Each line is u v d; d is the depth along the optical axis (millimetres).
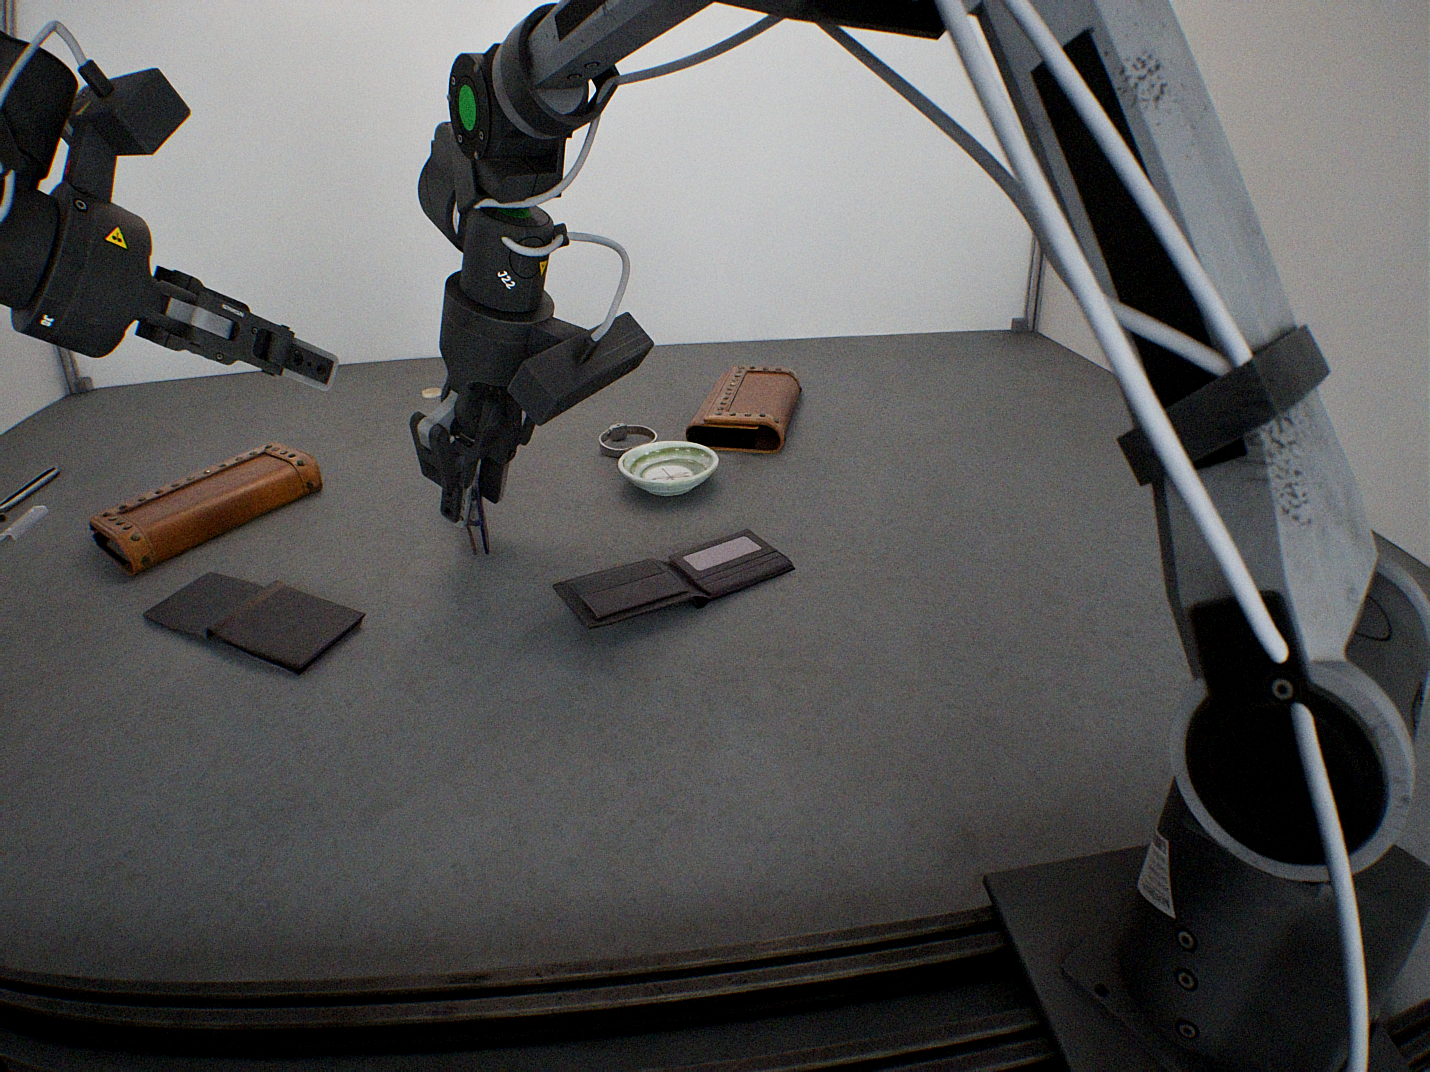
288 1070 266
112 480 761
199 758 410
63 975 266
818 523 652
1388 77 556
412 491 720
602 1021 281
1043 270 1181
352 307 1089
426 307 1104
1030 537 626
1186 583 197
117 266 347
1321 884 193
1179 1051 240
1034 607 537
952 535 630
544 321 510
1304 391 180
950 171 1122
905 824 374
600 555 609
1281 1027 214
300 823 373
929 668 479
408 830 372
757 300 1164
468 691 465
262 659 486
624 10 325
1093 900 301
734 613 535
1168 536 204
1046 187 143
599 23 338
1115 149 174
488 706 453
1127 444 211
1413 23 516
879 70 281
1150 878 250
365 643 509
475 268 482
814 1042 282
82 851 347
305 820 375
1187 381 195
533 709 451
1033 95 202
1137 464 210
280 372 413
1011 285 1205
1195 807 209
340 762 412
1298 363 185
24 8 842
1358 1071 156
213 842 359
